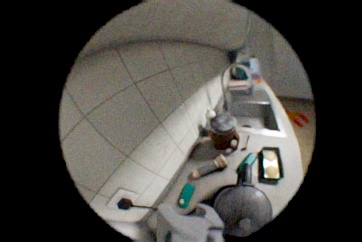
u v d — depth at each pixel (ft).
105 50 0.327
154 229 0.560
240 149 1.165
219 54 2.502
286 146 0.781
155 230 0.548
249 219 0.189
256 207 0.240
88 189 0.277
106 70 0.389
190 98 1.275
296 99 3.930
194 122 1.450
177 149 1.149
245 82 3.128
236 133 1.008
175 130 1.078
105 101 0.434
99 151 0.412
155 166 0.856
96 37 0.167
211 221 0.209
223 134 0.968
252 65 3.933
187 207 0.777
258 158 0.921
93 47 0.215
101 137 0.429
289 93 4.236
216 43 1.546
